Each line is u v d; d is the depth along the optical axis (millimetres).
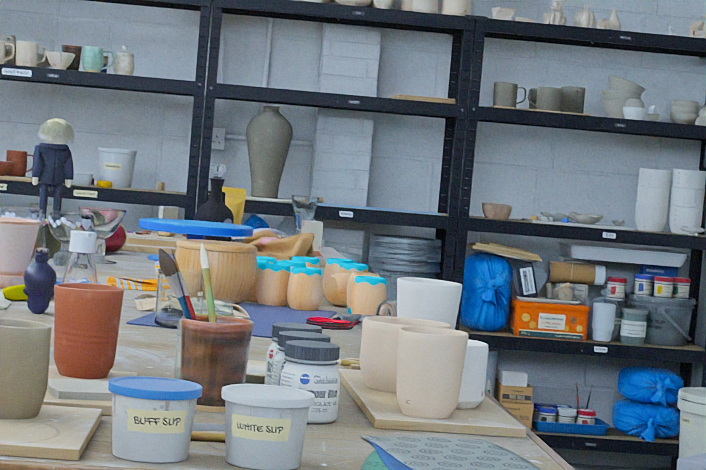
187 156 6668
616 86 6460
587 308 6397
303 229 4936
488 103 6764
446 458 1719
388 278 6360
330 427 1872
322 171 6571
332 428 1866
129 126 6640
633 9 6796
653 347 6415
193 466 1579
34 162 4533
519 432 1910
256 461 1586
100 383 1919
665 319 6488
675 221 6528
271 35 6673
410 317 2229
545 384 6854
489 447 1809
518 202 6798
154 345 2484
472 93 6295
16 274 3181
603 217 6833
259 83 6676
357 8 6240
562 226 6356
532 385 6846
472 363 2009
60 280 3197
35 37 6589
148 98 6640
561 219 6539
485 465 1697
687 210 6504
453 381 1919
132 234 4943
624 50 6802
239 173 6690
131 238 4791
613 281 6520
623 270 6853
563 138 6800
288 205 6258
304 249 4500
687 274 6881
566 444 6405
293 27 6676
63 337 2001
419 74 6732
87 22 6602
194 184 6221
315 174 6569
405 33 6718
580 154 6810
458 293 2242
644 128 6363
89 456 1585
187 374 1910
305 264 3417
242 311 2942
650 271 6631
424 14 6264
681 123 6467
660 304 6481
